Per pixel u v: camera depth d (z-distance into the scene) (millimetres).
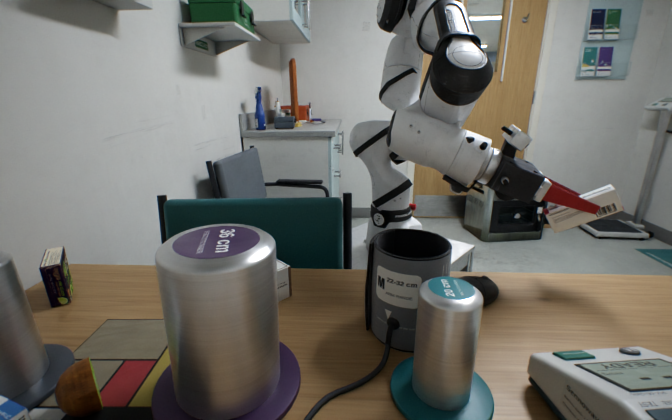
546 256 2384
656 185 2657
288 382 392
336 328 499
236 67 1773
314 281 628
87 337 486
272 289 346
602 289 590
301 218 806
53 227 693
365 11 2689
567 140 2883
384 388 394
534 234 2641
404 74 925
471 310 319
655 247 2502
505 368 421
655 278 623
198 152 1342
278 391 379
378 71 2816
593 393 302
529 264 2273
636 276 631
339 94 2890
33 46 646
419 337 354
